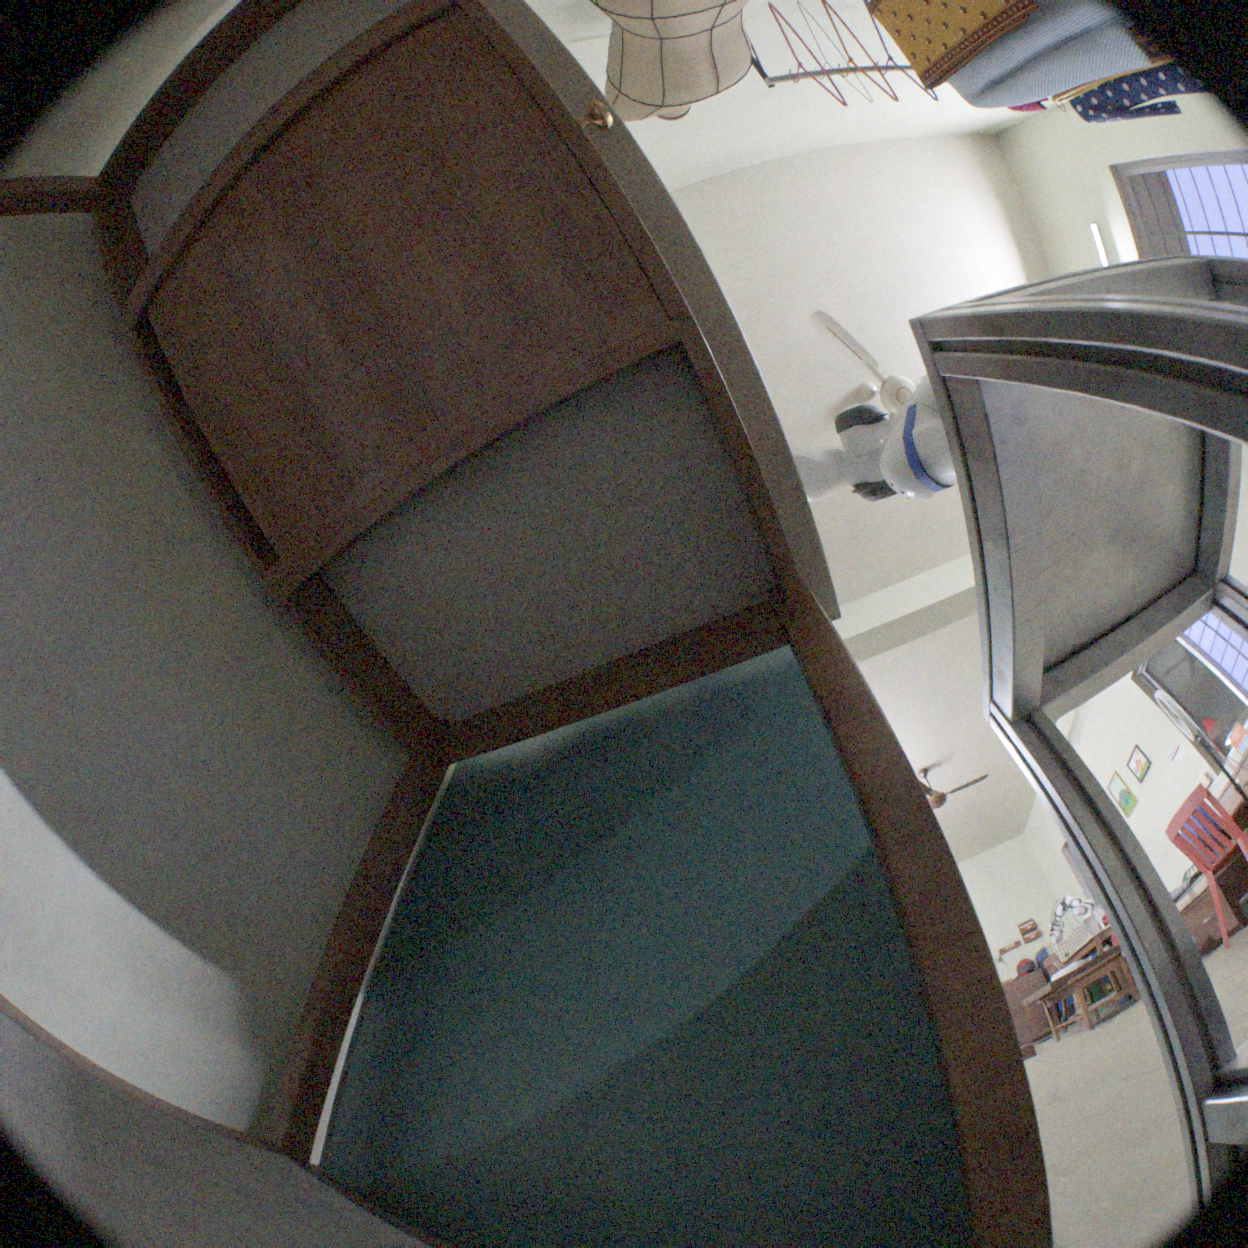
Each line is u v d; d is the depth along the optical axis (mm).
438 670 587
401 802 503
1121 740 2413
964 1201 60
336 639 504
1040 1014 2657
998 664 317
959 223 1432
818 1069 199
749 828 391
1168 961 105
